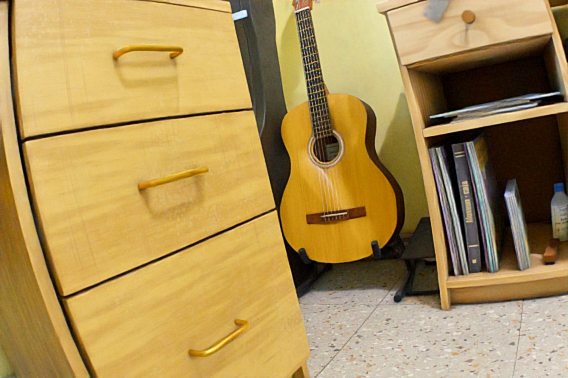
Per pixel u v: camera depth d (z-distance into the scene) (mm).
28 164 351
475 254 867
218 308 538
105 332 390
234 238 587
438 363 681
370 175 1109
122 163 449
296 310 683
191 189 534
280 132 1282
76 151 399
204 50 588
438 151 867
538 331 646
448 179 871
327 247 1170
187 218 520
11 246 389
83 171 404
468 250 877
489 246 833
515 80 1033
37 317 389
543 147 1020
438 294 992
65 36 395
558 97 816
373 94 1322
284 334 646
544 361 545
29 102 354
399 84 1264
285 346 643
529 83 1009
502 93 1065
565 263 733
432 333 804
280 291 655
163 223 487
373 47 1286
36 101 361
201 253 530
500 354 630
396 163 1324
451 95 1158
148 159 482
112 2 453
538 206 1057
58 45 387
